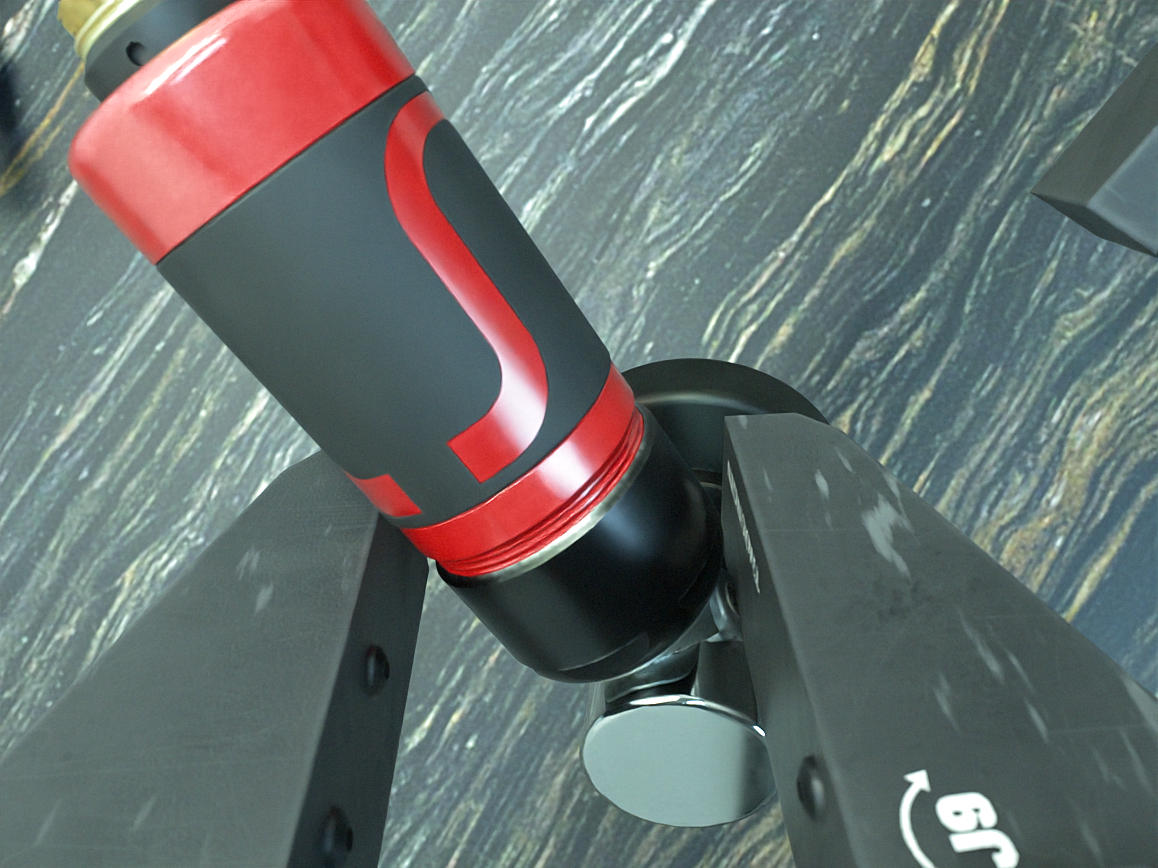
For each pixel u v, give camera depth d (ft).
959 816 0.225
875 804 0.230
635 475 0.325
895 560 0.306
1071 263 0.922
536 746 0.923
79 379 0.974
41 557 0.965
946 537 0.314
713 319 0.939
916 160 0.937
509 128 0.964
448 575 0.347
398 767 0.929
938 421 0.920
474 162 0.301
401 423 0.287
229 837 0.234
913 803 0.230
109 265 0.980
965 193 0.932
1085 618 0.900
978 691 0.258
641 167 0.954
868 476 0.346
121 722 0.269
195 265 0.266
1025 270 0.924
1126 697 0.254
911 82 0.943
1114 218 0.268
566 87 0.964
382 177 0.263
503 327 0.289
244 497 0.956
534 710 0.925
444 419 0.287
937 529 0.318
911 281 0.930
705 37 0.958
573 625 0.330
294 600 0.308
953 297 0.927
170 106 0.239
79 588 0.960
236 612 0.305
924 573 0.300
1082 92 0.932
